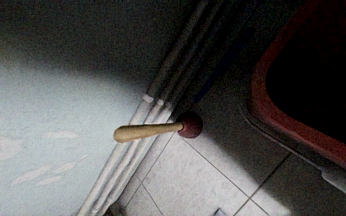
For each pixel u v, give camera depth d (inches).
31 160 5.71
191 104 15.34
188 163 14.30
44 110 4.99
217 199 12.11
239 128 12.10
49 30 3.88
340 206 8.19
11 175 5.40
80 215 10.91
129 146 11.56
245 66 12.73
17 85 4.01
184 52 9.97
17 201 6.32
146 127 5.91
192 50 9.78
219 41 14.71
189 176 13.99
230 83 13.25
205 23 9.30
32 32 3.64
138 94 9.06
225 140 12.59
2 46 3.37
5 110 4.12
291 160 9.79
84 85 5.67
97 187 10.34
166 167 15.78
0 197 5.56
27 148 5.29
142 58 7.45
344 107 8.69
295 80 10.33
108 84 6.63
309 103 9.66
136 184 18.00
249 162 11.22
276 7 12.10
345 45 6.50
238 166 11.62
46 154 6.12
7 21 3.22
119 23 5.35
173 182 14.92
